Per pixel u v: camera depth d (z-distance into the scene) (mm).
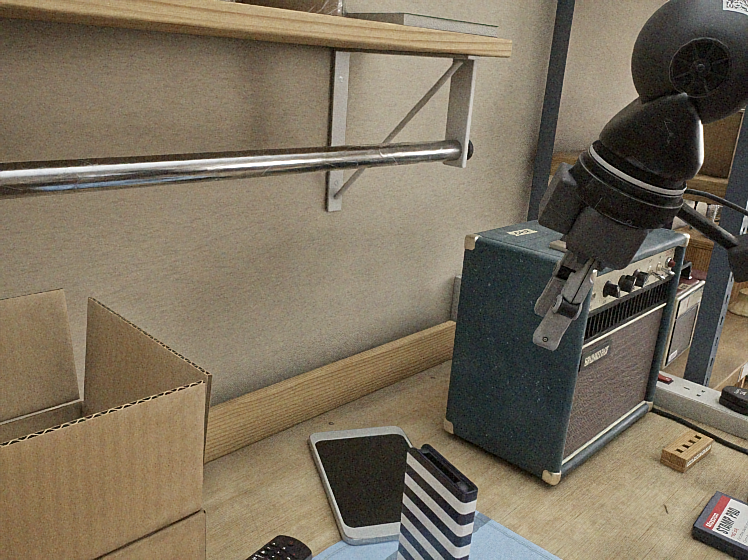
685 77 357
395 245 1082
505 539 760
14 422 486
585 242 421
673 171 384
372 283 1065
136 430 350
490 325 871
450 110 808
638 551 757
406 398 1068
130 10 446
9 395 480
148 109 721
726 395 1041
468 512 569
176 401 362
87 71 665
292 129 869
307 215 927
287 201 894
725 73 349
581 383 849
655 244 894
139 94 709
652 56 366
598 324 839
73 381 512
